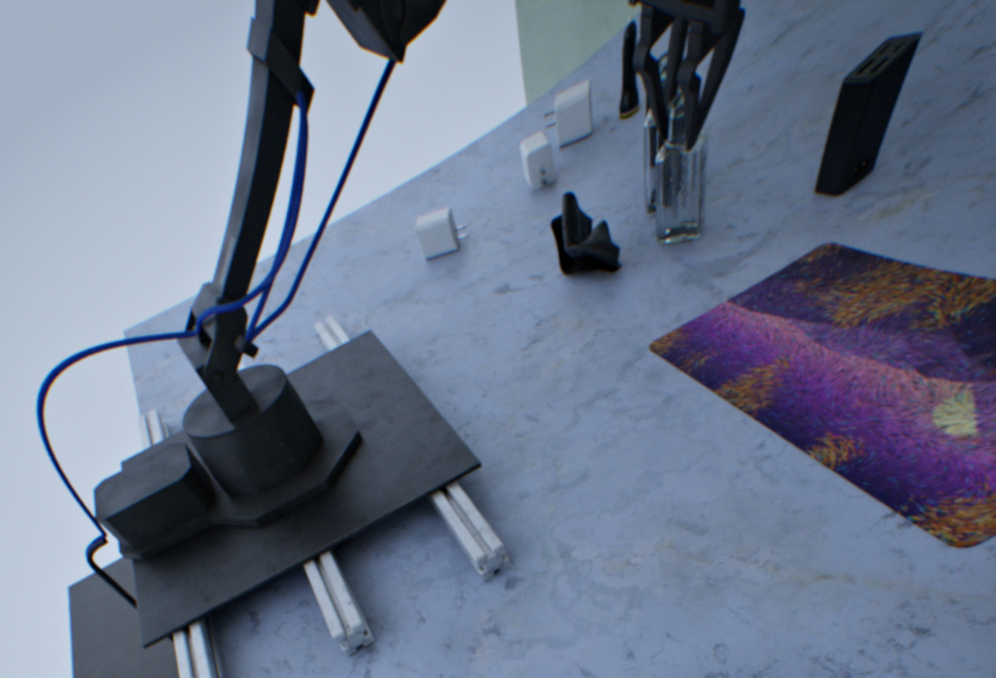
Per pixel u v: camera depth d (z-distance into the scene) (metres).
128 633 2.216
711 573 0.540
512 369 0.799
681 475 0.614
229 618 0.684
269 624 0.661
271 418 0.673
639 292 0.815
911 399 0.583
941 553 0.490
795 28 1.033
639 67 0.756
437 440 0.695
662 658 0.507
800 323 0.687
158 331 1.203
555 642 0.545
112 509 0.697
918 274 0.672
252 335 0.617
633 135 1.068
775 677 0.471
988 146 0.741
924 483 0.528
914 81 0.853
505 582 0.601
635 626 0.531
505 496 0.669
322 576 0.640
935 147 0.774
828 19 1.005
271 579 0.647
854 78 0.750
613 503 0.619
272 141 0.576
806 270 0.735
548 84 2.093
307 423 0.716
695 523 0.575
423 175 1.262
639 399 0.696
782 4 1.081
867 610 0.481
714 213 0.866
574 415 0.712
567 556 0.597
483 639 0.570
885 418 0.579
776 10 1.081
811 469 0.573
